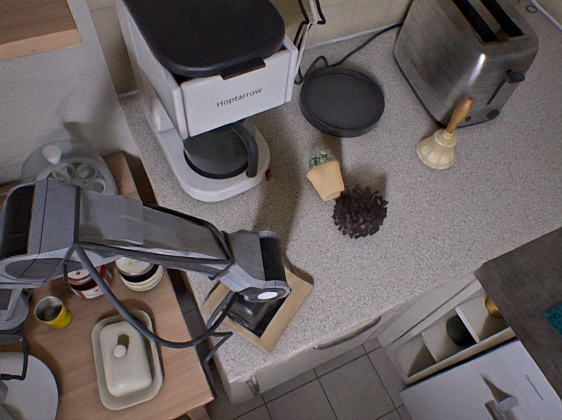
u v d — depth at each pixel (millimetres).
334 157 898
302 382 1552
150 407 803
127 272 820
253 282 563
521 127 983
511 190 897
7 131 889
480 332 1030
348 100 955
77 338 849
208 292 740
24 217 417
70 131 958
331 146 911
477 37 820
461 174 905
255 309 635
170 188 829
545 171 928
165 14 579
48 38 511
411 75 986
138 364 789
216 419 1472
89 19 771
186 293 1668
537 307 779
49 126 923
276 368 1069
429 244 821
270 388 1384
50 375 797
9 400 784
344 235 814
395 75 1027
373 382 1573
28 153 959
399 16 1094
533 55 831
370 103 956
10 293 509
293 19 956
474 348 1030
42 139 944
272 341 695
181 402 811
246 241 582
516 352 844
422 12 902
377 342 1643
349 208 798
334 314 741
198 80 556
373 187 871
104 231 430
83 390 807
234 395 1145
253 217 815
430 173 900
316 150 851
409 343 1481
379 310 751
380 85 1007
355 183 872
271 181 857
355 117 933
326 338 731
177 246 483
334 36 1053
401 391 1432
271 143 901
